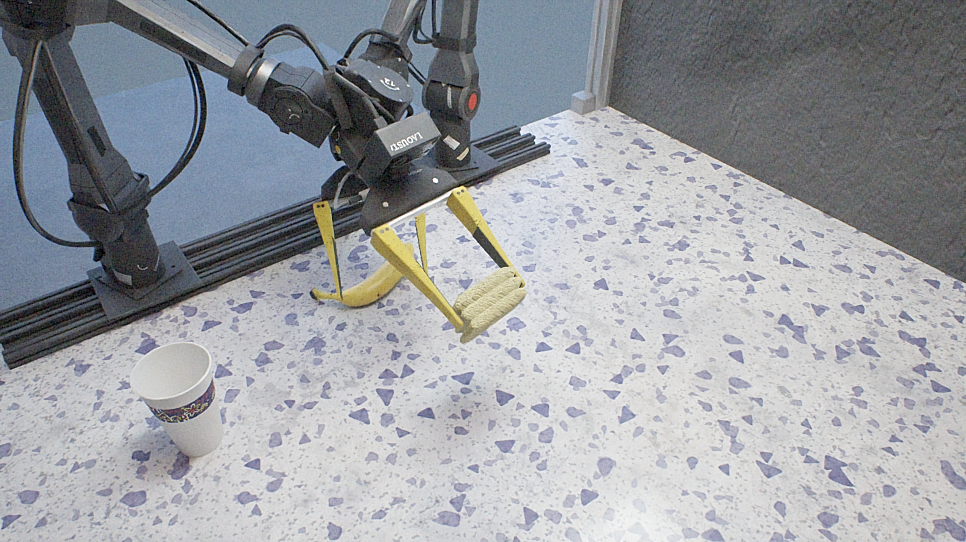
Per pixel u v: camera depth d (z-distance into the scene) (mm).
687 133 1289
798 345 881
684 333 899
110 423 780
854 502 703
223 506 698
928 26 889
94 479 722
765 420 786
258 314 926
